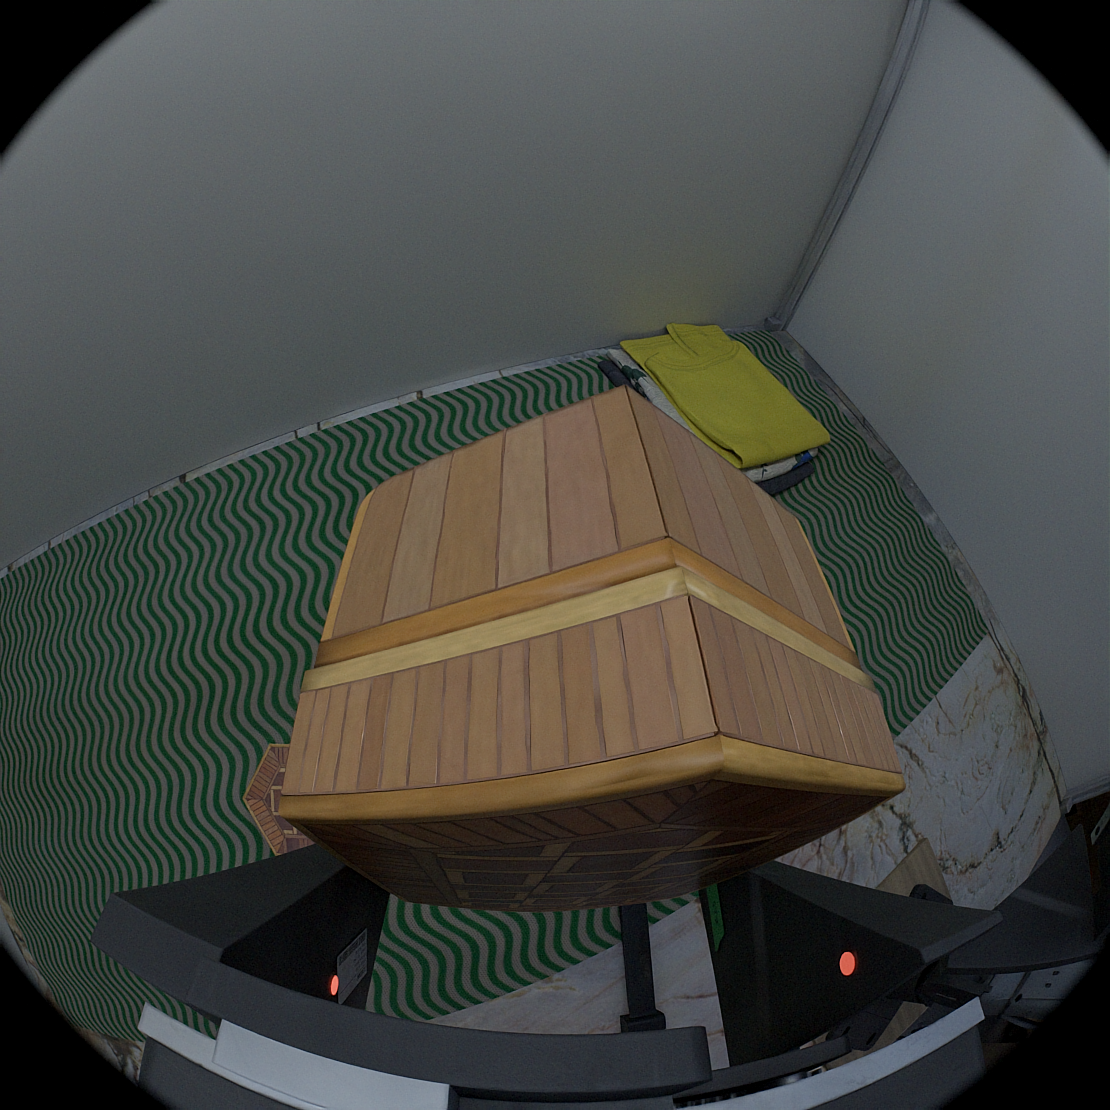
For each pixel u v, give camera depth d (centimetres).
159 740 33.8
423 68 25.1
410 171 33.2
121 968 20.9
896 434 62.5
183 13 9.7
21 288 18.9
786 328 73.7
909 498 60.3
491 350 56.0
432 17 21.1
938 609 51.9
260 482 47.5
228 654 38.9
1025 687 48.4
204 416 42.8
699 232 52.1
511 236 43.6
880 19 23.6
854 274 57.8
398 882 8.4
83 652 35.3
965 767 42.3
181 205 24.8
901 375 58.0
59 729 30.9
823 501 56.7
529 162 36.9
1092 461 34.1
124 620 38.0
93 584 38.8
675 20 26.0
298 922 5.7
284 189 29.1
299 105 23.4
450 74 26.5
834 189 51.3
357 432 52.0
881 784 5.2
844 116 39.5
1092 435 33.1
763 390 60.2
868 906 6.1
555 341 59.2
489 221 41.1
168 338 33.6
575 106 33.0
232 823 32.1
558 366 60.7
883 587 52.1
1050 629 44.7
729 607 5.0
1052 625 44.3
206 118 19.9
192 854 29.8
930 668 47.8
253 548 44.0
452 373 56.3
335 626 6.5
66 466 35.3
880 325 57.8
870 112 38.9
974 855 36.9
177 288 30.5
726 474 7.9
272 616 41.3
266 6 13.8
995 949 6.9
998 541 51.0
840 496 57.7
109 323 28.4
